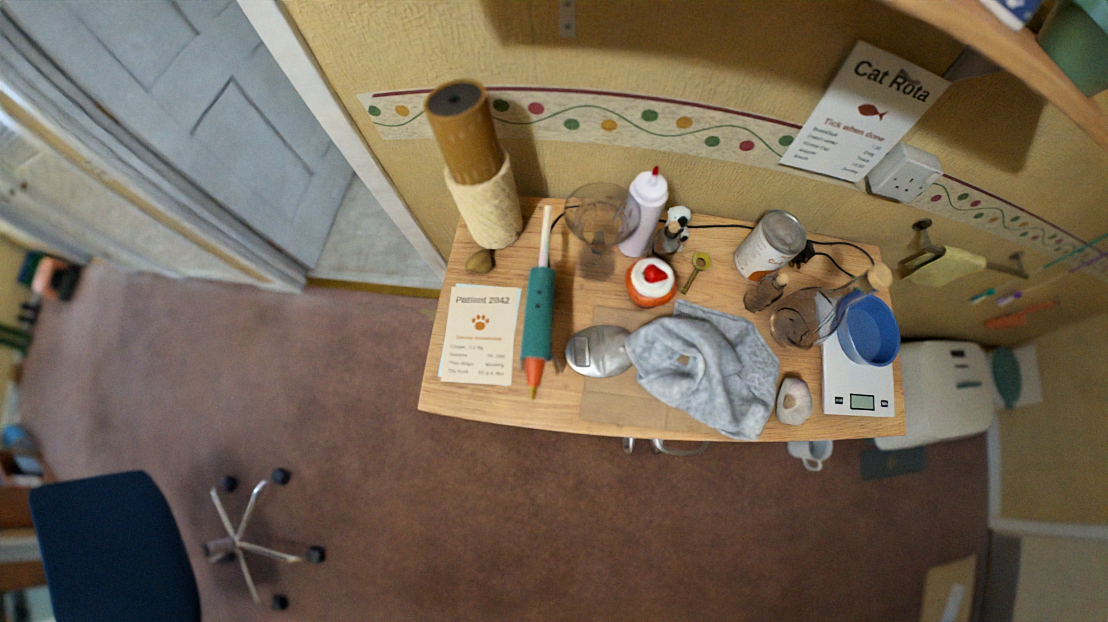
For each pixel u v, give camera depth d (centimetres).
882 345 48.2
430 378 50.0
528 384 41.0
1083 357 66.8
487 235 52.5
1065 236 38.1
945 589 87.8
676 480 114.6
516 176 58.6
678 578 102.3
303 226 129.8
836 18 24.9
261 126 96.9
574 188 60.5
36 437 97.7
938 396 85.2
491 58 36.7
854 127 35.3
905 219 51.3
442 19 31.5
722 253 56.9
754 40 30.1
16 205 58.5
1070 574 45.3
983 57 19.5
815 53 29.4
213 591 89.4
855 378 47.4
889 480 109.8
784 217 47.4
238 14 69.8
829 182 48.1
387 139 50.5
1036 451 82.3
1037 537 68.1
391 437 118.9
